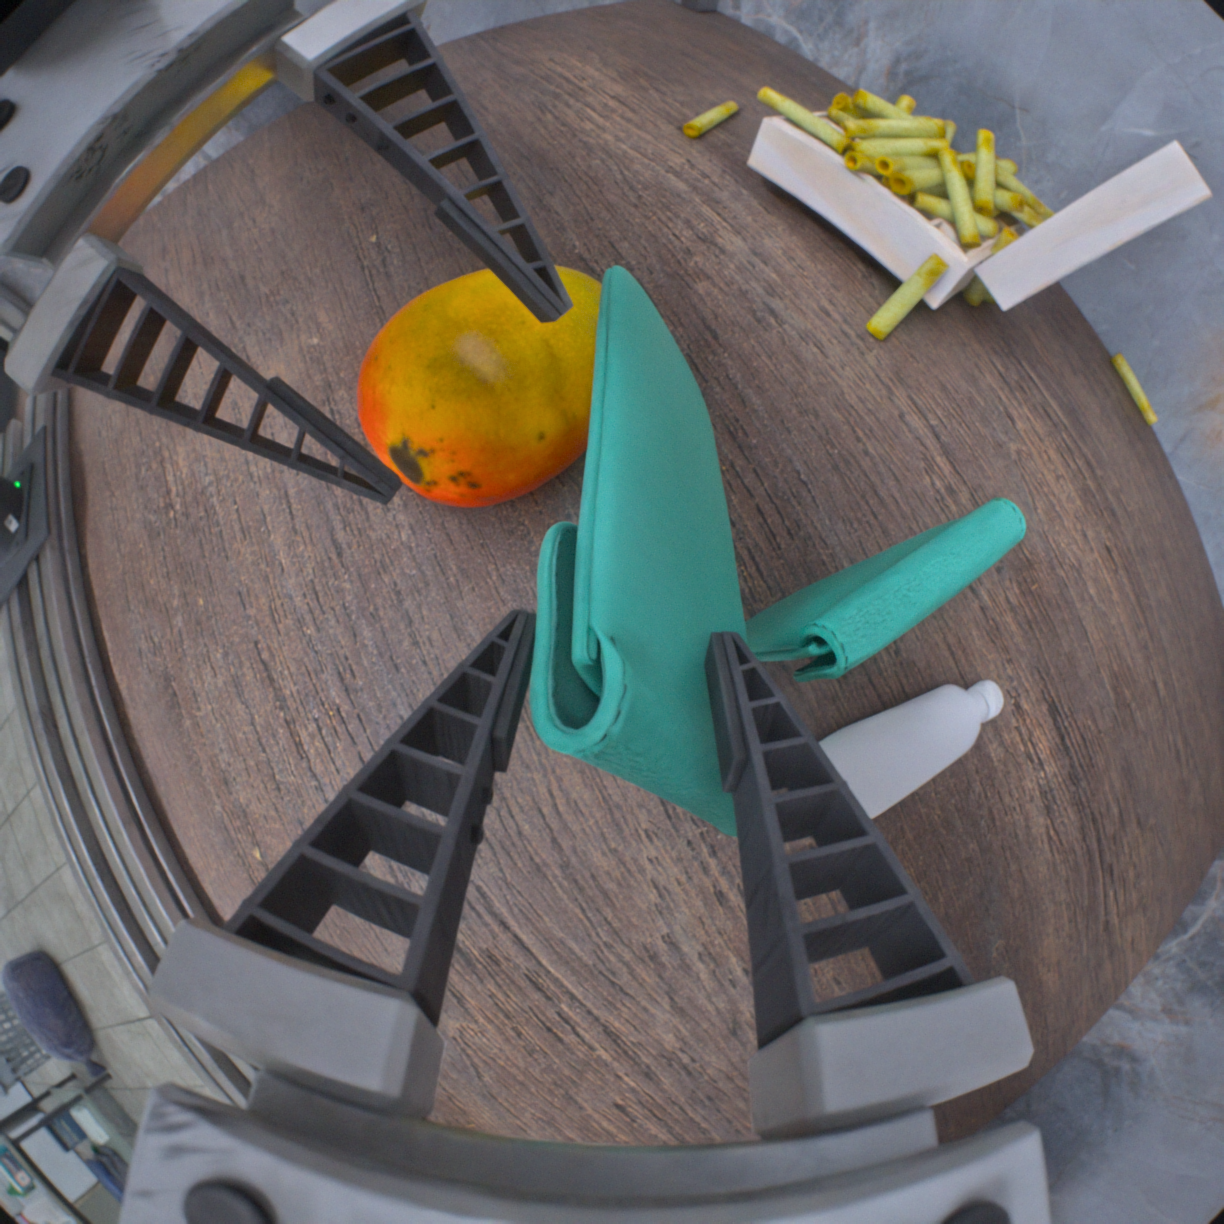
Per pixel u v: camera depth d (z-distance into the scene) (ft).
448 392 0.649
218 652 0.948
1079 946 0.888
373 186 1.098
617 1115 0.844
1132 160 0.547
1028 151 0.859
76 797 0.809
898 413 1.031
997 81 0.731
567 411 0.725
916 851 0.926
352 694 0.946
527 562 0.979
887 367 1.045
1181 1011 0.581
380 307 1.043
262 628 0.956
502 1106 0.842
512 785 0.933
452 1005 0.875
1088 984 0.869
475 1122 0.832
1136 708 0.965
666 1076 0.861
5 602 0.814
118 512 0.980
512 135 1.124
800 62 1.233
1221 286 0.534
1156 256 0.702
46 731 0.795
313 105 1.177
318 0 0.734
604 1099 0.851
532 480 0.796
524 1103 0.845
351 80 0.179
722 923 0.908
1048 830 0.930
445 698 0.251
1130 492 1.036
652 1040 0.873
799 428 1.020
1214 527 0.960
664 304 1.049
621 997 0.886
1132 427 1.065
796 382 1.033
